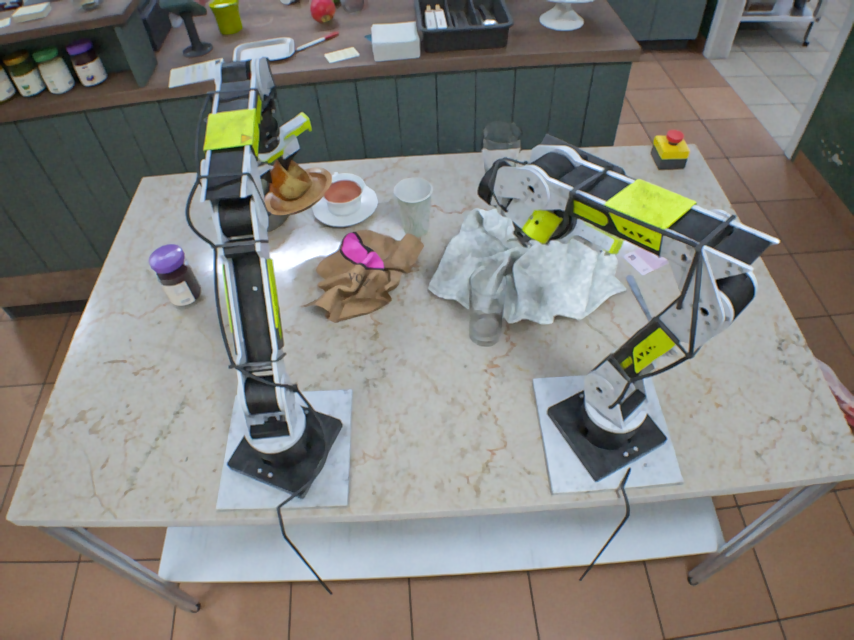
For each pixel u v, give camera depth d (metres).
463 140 1.701
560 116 1.659
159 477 0.906
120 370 1.045
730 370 0.985
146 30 1.552
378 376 1.014
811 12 3.255
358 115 1.611
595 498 0.855
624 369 0.739
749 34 3.473
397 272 1.133
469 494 0.870
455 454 0.913
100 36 1.461
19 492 0.893
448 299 1.100
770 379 0.968
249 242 0.775
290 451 0.850
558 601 1.472
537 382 0.979
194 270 1.202
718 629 1.396
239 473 0.896
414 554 1.354
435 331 1.071
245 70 0.847
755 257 0.521
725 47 3.204
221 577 1.333
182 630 1.457
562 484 0.862
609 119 1.674
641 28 3.156
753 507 1.596
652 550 1.328
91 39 1.464
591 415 0.842
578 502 0.857
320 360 1.041
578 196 0.619
